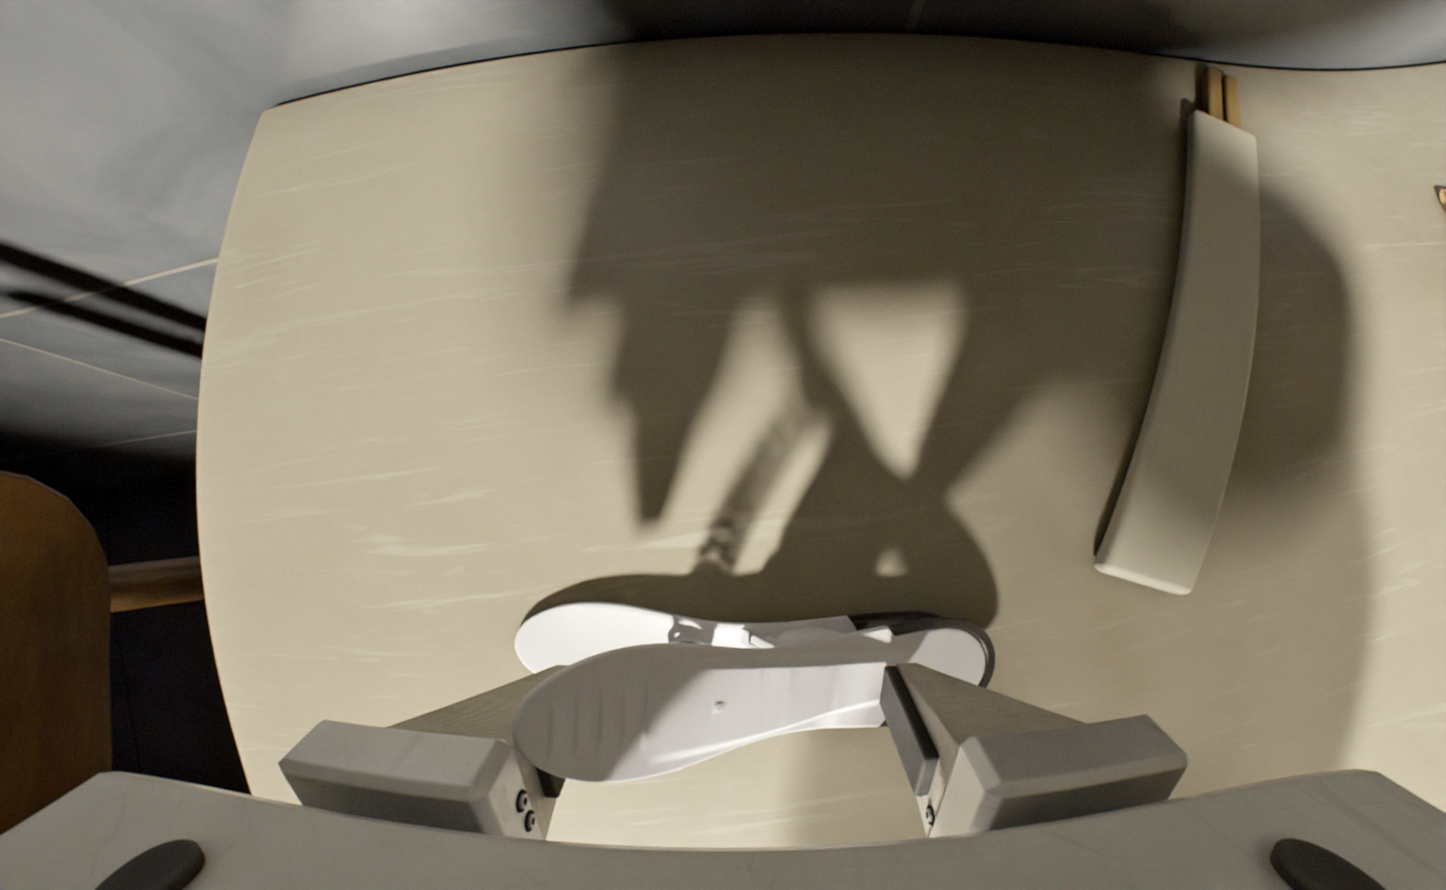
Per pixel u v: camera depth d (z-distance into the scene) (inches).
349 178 5.78
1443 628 4.64
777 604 4.78
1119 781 1.98
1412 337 5.53
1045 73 6.33
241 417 5.11
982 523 4.95
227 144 6.83
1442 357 5.47
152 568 11.40
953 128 6.01
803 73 6.18
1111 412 5.21
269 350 5.28
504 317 5.37
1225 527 4.94
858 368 5.28
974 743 2.35
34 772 7.48
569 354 5.28
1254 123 6.33
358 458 5.03
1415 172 6.24
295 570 4.77
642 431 5.12
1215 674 4.59
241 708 4.43
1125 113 6.20
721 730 3.10
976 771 2.18
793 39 6.35
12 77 4.98
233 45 5.14
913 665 3.68
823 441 5.11
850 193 5.74
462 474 5.01
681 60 6.22
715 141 5.89
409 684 4.56
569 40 6.34
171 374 15.23
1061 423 5.17
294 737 4.38
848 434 5.13
